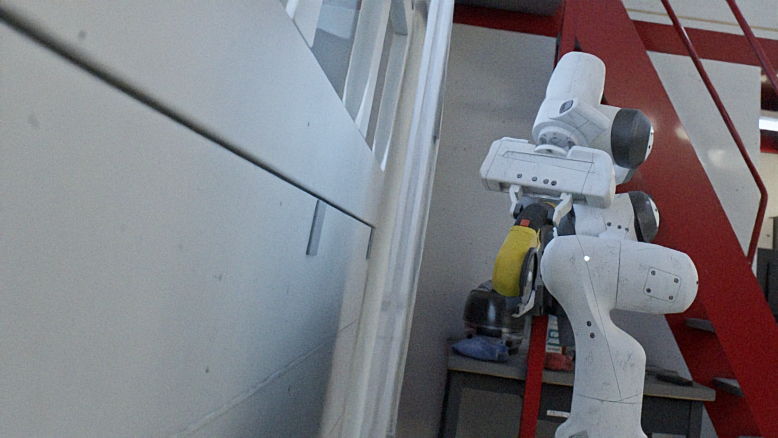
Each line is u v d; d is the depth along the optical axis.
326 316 1.167
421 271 3.230
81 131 0.324
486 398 3.068
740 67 3.570
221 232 0.552
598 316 1.187
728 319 2.468
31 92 0.280
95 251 0.350
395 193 0.697
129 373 0.405
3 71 0.260
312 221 0.925
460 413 3.046
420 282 3.215
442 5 0.700
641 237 1.519
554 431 3.030
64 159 0.312
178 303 0.477
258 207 0.651
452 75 3.522
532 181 1.100
